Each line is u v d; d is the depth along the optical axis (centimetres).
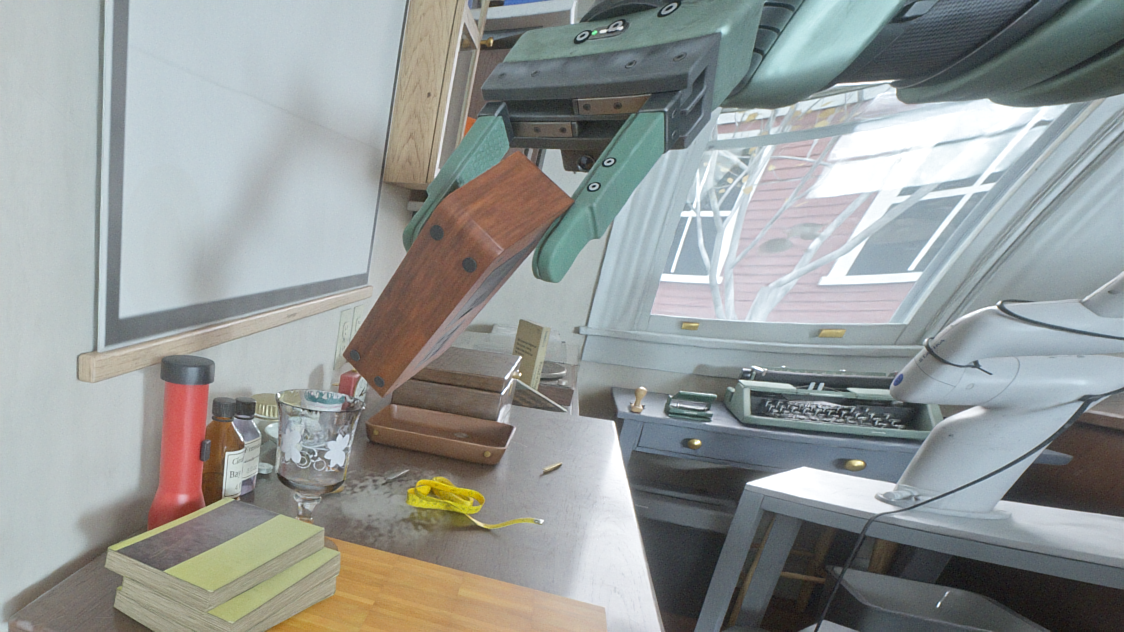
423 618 61.9
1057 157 230.8
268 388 111.9
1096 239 229.1
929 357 169.3
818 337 250.5
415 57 138.7
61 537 67.6
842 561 254.4
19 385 57.6
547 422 129.9
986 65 71.9
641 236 257.8
